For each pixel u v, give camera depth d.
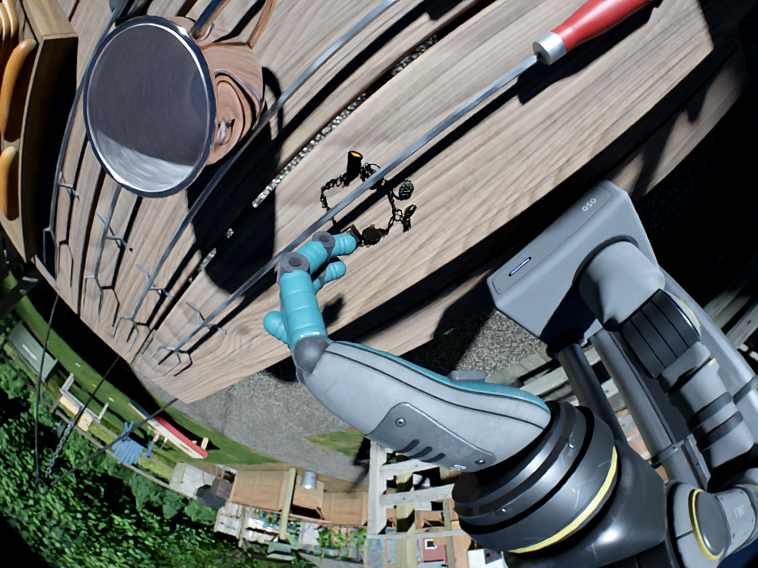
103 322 0.314
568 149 0.199
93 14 0.126
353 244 0.151
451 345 1.426
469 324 1.351
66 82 0.149
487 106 0.186
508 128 0.193
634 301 0.314
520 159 0.203
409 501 1.184
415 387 0.080
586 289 0.391
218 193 0.212
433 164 0.205
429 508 1.470
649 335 0.256
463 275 0.651
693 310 0.339
